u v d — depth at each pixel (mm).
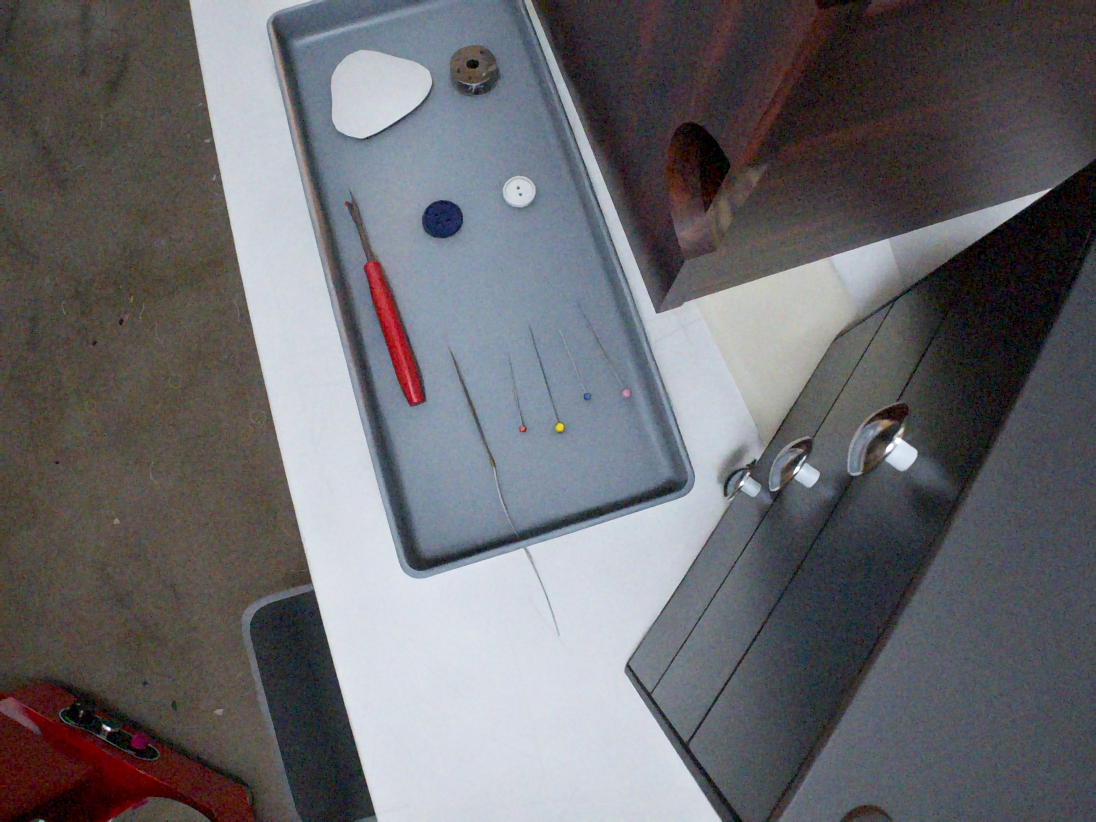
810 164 184
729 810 118
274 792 1068
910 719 105
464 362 279
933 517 118
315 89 303
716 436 277
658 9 180
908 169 213
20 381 1197
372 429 257
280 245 291
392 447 272
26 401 1190
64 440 1177
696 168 220
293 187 297
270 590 1131
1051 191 155
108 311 1224
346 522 269
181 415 1187
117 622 1118
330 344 283
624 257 291
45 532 1145
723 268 256
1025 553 110
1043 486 112
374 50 307
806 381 281
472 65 299
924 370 165
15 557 1136
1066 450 113
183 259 1244
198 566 1137
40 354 1208
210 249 1248
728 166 284
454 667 259
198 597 1128
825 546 155
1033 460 113
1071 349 117
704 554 257
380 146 297
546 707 256
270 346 283
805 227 239
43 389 1195
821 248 273
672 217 227
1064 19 144
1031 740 104
